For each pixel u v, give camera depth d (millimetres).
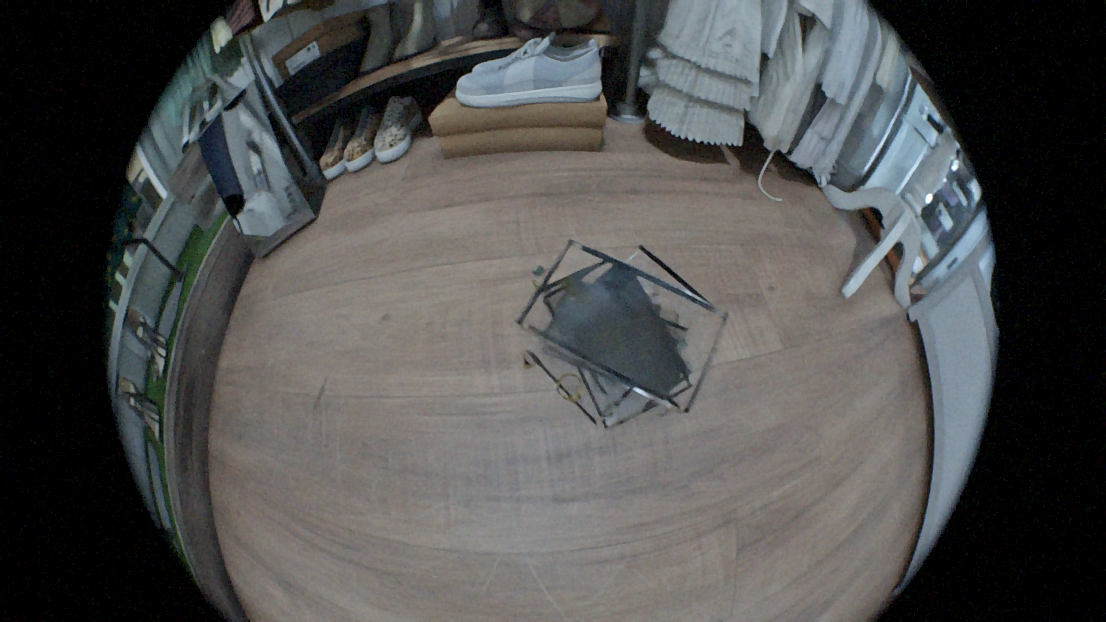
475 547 229
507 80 360
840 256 393
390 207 459
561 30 379
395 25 371
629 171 475
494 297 362
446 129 445
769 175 502
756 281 365
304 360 327
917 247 210
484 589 203
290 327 353
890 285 359
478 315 352
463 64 444
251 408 284
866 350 296
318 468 257
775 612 126
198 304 259
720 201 443
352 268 398
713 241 398
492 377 317
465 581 207
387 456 273
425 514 244
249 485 217
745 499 234
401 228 430
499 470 270
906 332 296
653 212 425
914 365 254
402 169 517
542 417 296
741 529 216
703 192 453
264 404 290
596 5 316
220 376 305
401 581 197
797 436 258
